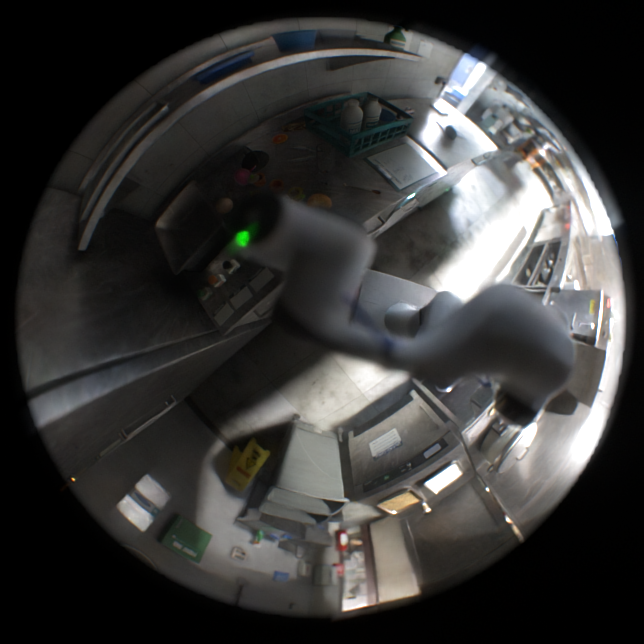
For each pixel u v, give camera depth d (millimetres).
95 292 210
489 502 380
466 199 1302
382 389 1537
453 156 520
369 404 1556
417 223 1377
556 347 67
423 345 161
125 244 364
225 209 568
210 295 638
